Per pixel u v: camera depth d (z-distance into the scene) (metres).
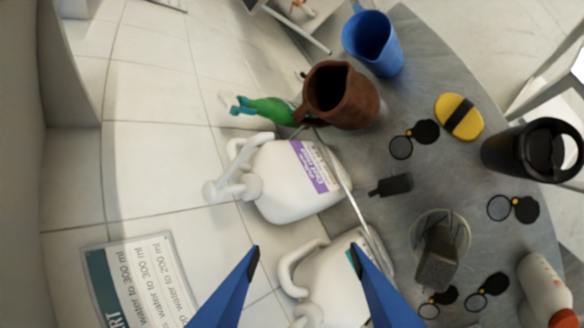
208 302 0.082
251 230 0.408
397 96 0.428
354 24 0.355
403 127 0.427
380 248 0.437
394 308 0.075
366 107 0.373
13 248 0.063
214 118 0.494
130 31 0.401
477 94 0.320
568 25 0.402
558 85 0.234
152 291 0.214
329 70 0.369
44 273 0.113
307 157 0.418
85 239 0.185
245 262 0.122
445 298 0.363
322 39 1.510
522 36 0.648
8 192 0.069
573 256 0.265
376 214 0.477
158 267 0.238
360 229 0.446
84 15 0.271
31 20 0.062
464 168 0.351
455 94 0.330
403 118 0.425
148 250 0.240
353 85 0.321
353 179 0.511
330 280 0.300
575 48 0.414
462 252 0.353
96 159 0.244
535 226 0.251
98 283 0.165
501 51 0.762
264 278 0.368
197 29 0.648
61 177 0.186
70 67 0.148
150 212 0.281
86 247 0.175
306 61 1.447
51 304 0.102
